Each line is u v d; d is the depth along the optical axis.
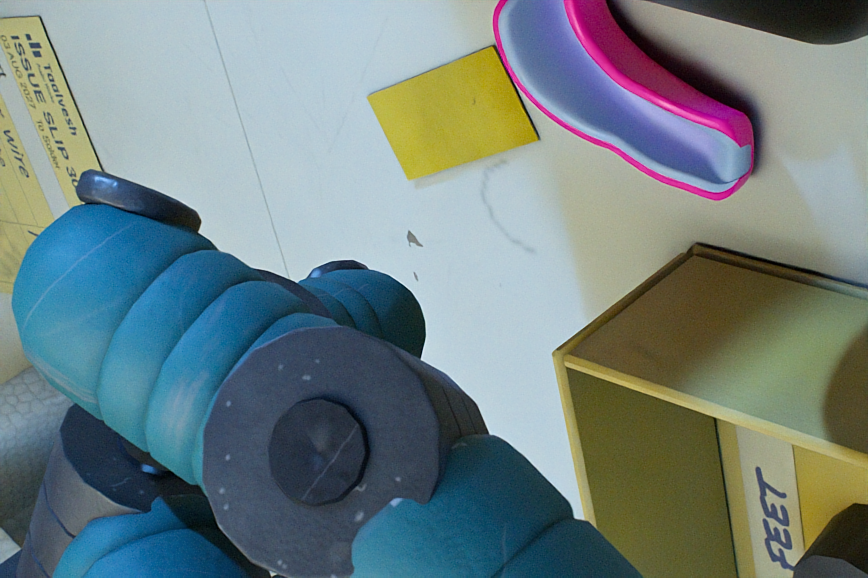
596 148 0.334
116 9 0.445
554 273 0.364
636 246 0.340
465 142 0.362
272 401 0.108
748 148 0.297
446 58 0.354
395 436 0.105
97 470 0.124
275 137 0.419
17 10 0.487
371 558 0.104
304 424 0.107
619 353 0.296
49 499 0.126
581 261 0.355
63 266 0.115
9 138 0.533
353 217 0.411
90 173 0.119
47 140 0.513
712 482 0.346
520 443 0.406
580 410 0.308
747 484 0.344
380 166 0.392
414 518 0.104
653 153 0.303
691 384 0.283
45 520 0.127
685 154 0.305
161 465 0.126
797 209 0.303
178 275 0.114
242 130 0.429
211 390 0.110
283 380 0.108
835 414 0.267
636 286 0.346
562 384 0.303
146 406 0.113
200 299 0.113
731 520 0.354
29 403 0.587
